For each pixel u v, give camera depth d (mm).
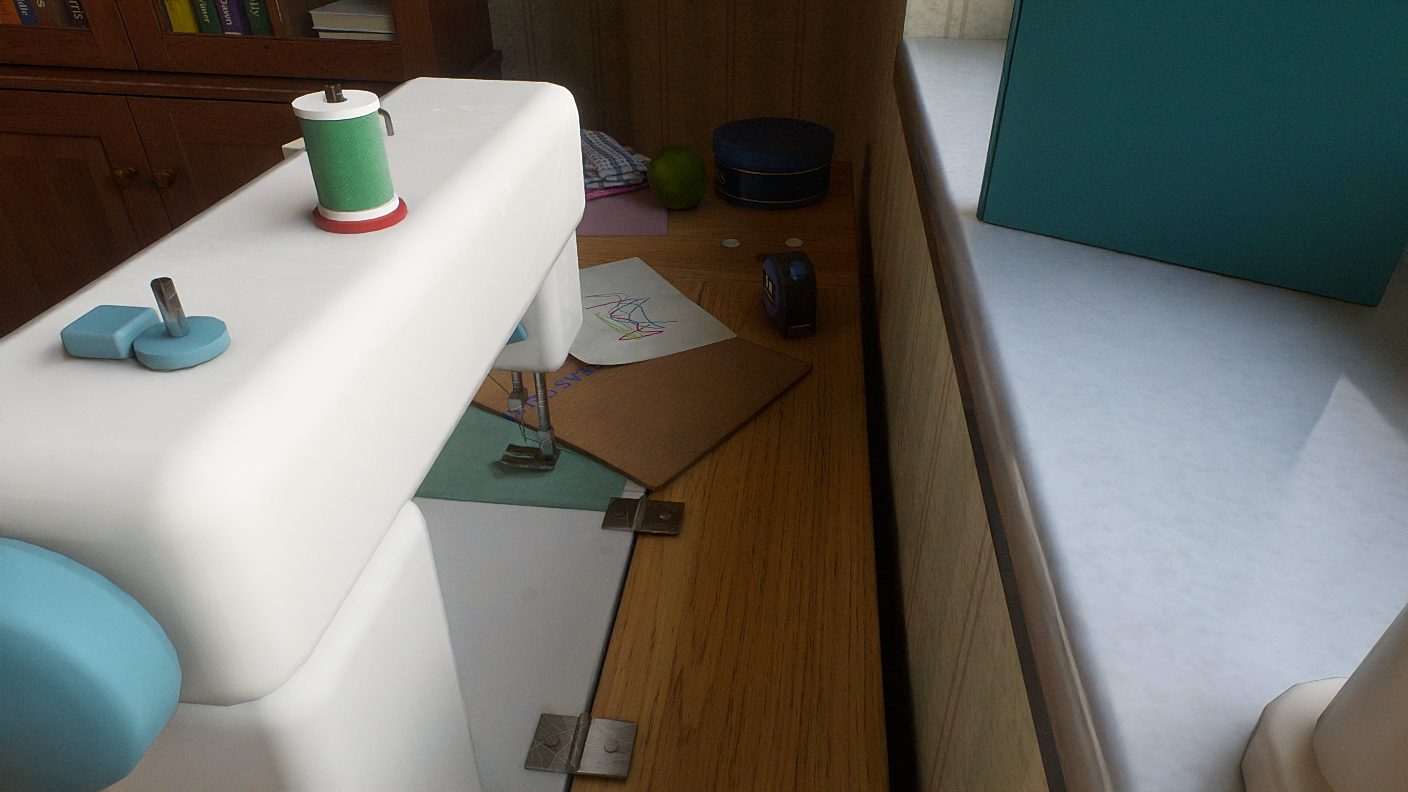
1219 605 244
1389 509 278
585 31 1782
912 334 619
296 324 280
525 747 468
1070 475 291
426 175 392
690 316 857
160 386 250
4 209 1733
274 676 257
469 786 400
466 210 377
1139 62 394
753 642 530
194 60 1591
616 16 1760
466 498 632
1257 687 222
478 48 1722
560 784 451
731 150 1077
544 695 495
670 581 571
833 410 734
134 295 295
